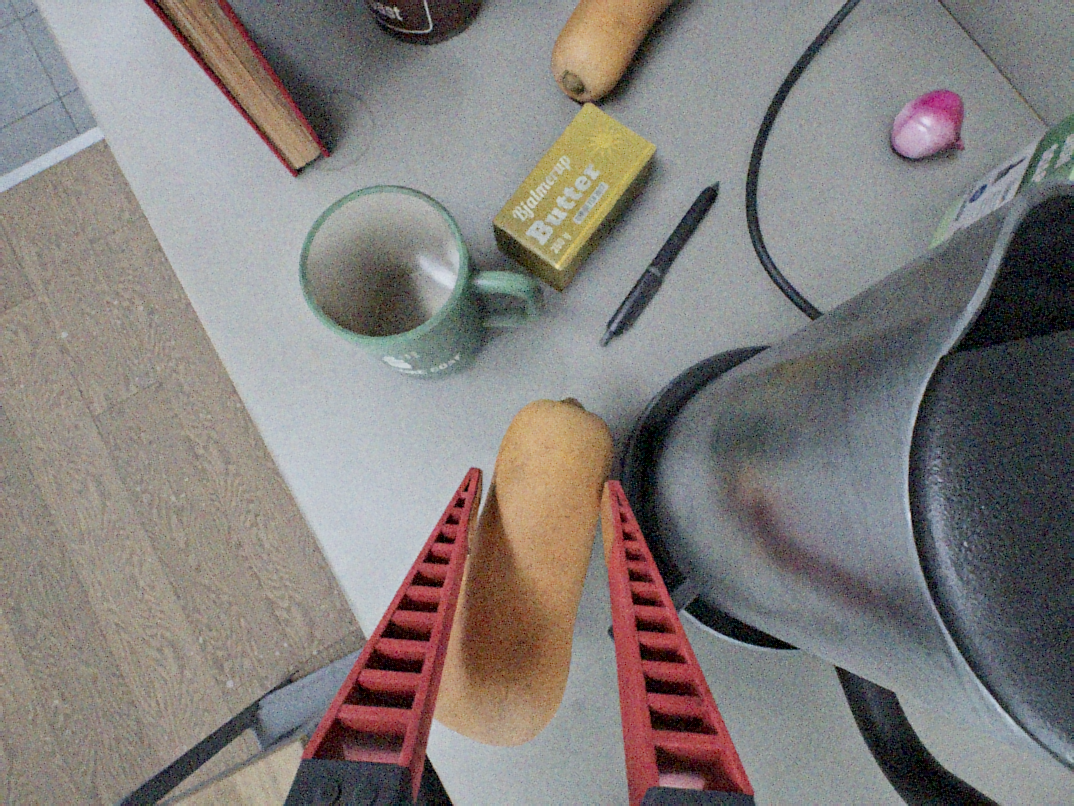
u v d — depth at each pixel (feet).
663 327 1.052
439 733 0.937
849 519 0.381
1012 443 0.304
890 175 1.097
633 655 0.432
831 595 0.425
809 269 1.066
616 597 0.519
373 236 0.883
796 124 1.119
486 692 0.534
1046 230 0.402
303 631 3.781
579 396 1.032
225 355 1.057
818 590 0.442
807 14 1.162
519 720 0.542
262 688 3.723
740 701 0.938
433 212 0.793
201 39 0.788
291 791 0.326
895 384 0.368
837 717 0.931
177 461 3.995
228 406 4.057
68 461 4.008
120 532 3.915
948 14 1.157
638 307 1.036
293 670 3.739
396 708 0.376
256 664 3.750
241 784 1.816
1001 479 0.302
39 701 3.732
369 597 0.977
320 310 0.751
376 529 0.996
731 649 0.952
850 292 1.057
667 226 1.086
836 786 0.913
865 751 0.921
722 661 0.949
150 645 3.782
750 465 0.543
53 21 1.190
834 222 1.082
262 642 3.773
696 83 1.139
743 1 1.170
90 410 4.070
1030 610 0.290
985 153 1.102
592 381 1.036
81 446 4.025
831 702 0.935
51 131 4.467
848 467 0.386
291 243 1.094
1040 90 1.082
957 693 0.340
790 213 1.087
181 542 3.896
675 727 0.414
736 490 0.568
